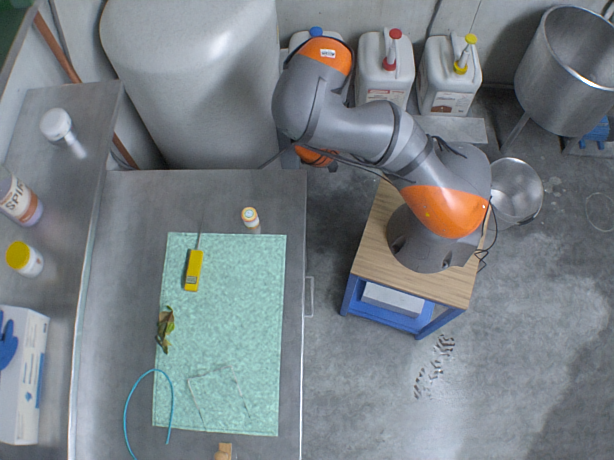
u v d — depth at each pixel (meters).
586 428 1.852
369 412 1.929
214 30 1.086
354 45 2.264
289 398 1.115
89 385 1.122
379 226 1.473
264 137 1.552
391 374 1.987
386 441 1.881
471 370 1.982
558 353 1.991
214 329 1.174
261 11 1.145
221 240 1.259
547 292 2.099
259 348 1.157
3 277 0.754
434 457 1.848
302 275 1.227
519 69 2.005
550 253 2.169
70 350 0.710
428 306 1.942
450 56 2.038
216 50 1.100
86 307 1.198
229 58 1.127
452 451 1.854
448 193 1.019
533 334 2.030
